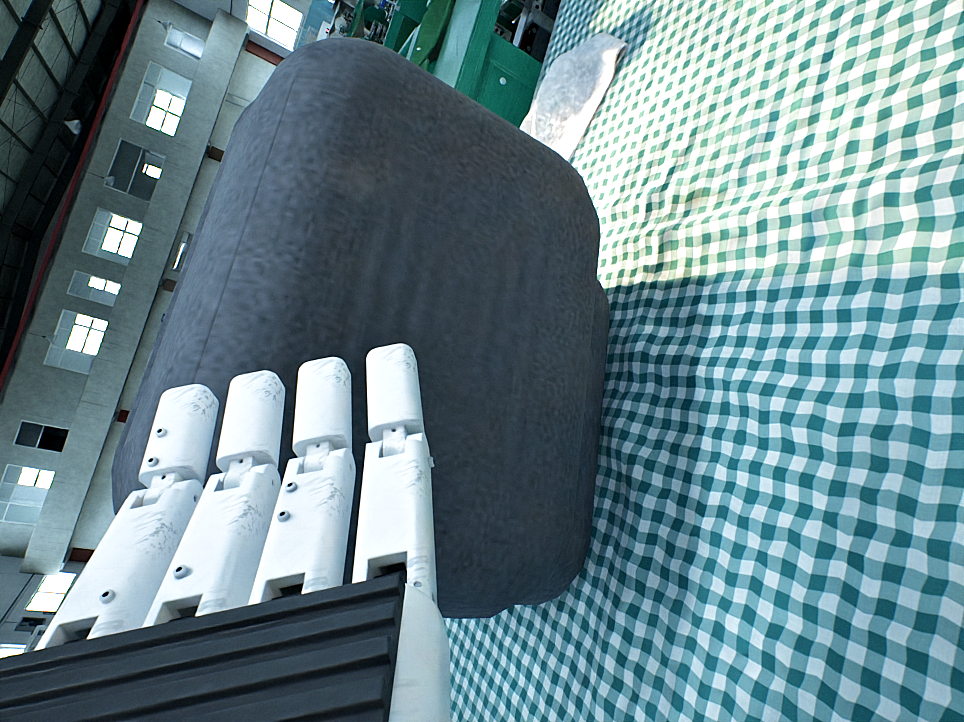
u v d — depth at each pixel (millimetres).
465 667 519
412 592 93
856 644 256
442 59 927
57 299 23808
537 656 439
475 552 253
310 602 84
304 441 144
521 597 274
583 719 380
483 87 835
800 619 280
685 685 323
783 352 331
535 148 326
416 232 267
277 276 228
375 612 79
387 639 73
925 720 228
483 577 258
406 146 274
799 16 397
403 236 263
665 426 394
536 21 1021
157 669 76
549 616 440
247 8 24216
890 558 255
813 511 290
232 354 216
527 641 454
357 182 255
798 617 281
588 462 415
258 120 260
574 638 410
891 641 245
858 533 269
